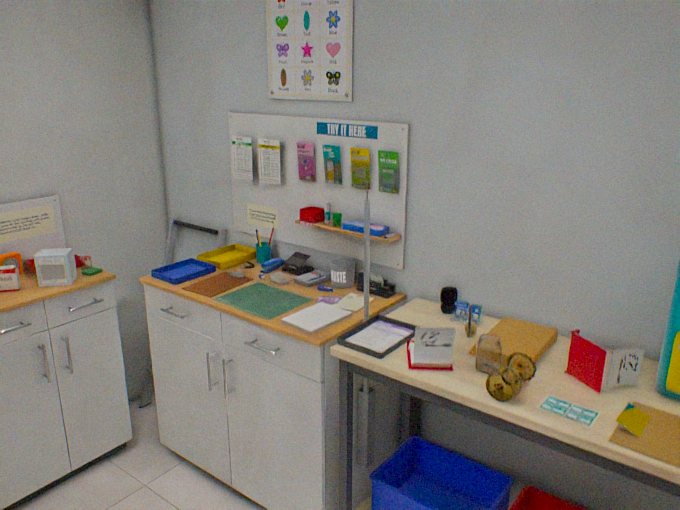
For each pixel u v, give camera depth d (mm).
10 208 2491
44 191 2617
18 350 2258
